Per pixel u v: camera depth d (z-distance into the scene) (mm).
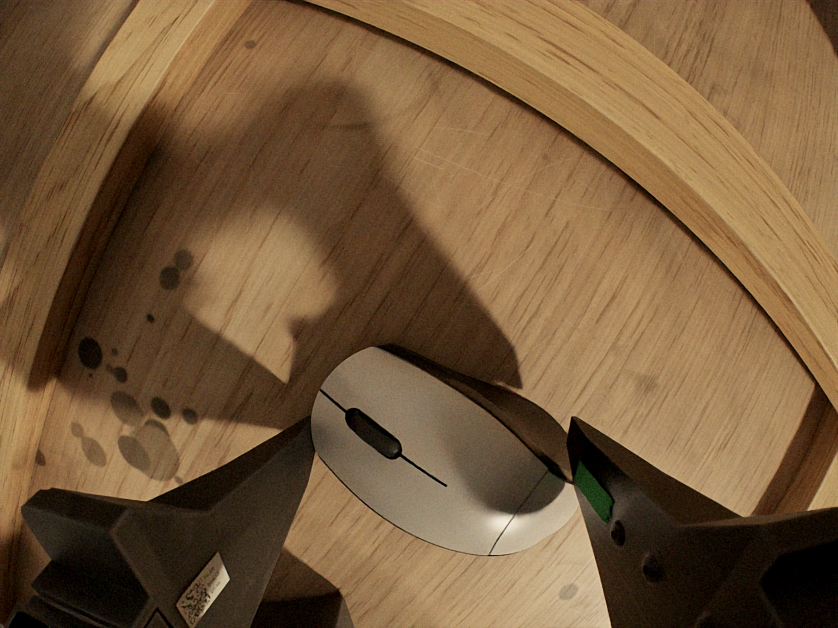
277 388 135
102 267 135
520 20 78
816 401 113
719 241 89
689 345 118
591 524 91
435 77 115
